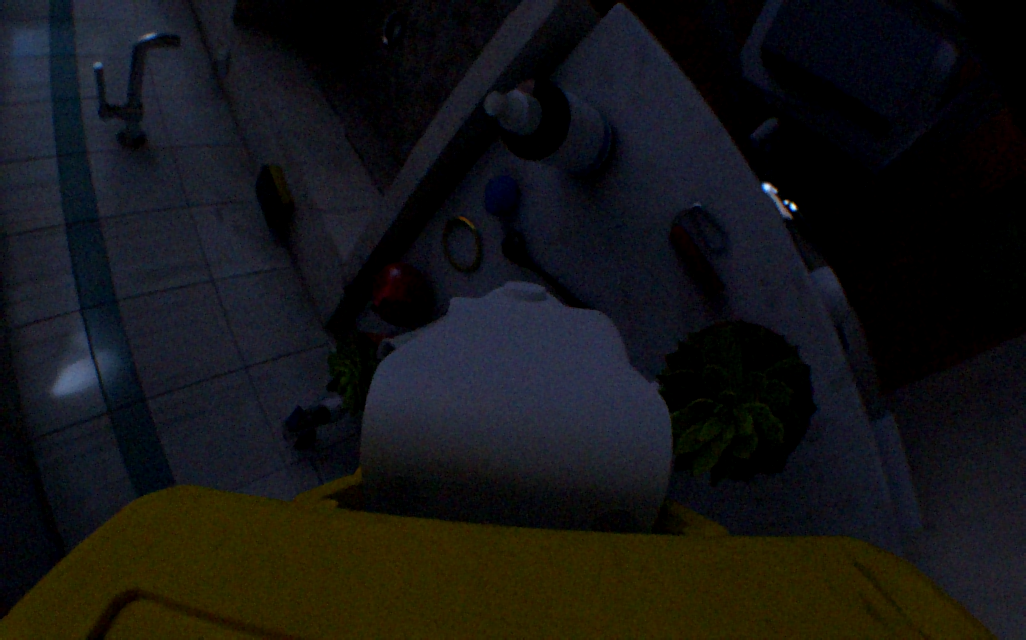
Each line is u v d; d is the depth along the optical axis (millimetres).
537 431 100
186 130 626
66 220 455
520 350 126
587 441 99
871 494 235
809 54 425
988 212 421
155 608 61
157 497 90
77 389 418
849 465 244
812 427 260
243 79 642
